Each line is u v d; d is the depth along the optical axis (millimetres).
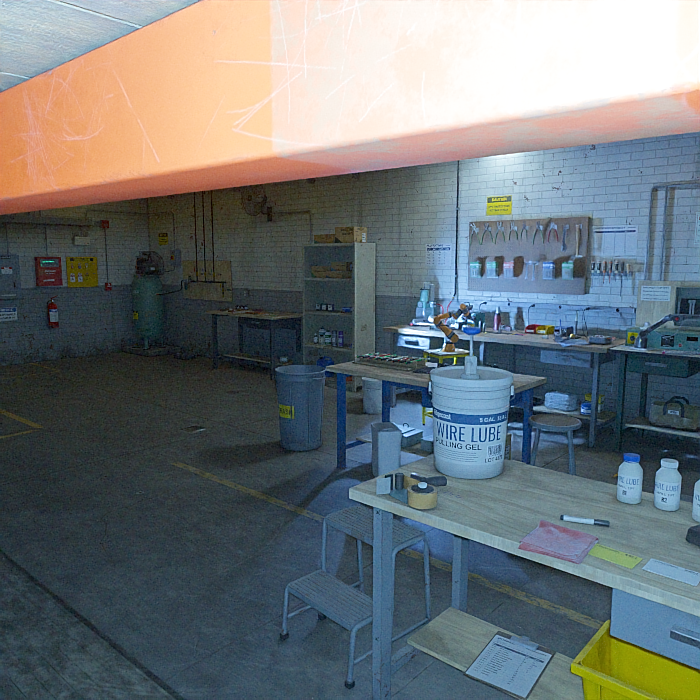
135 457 5249
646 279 5790
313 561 3449
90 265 10554
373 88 220
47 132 391
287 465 5047
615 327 6023
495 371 2420
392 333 6896
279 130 254
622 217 5871
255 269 9463
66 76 367
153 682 2464
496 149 241
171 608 2984
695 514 1912
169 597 3081
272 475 4815
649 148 5652
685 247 5545
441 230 7205
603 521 1875
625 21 164
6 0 287
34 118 401
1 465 5044
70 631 2801
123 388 8031
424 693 2403
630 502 2044
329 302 8493
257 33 256
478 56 192
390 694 2298
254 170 299
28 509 4161
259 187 9202
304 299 8244
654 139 5617
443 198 7141
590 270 6122
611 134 212
